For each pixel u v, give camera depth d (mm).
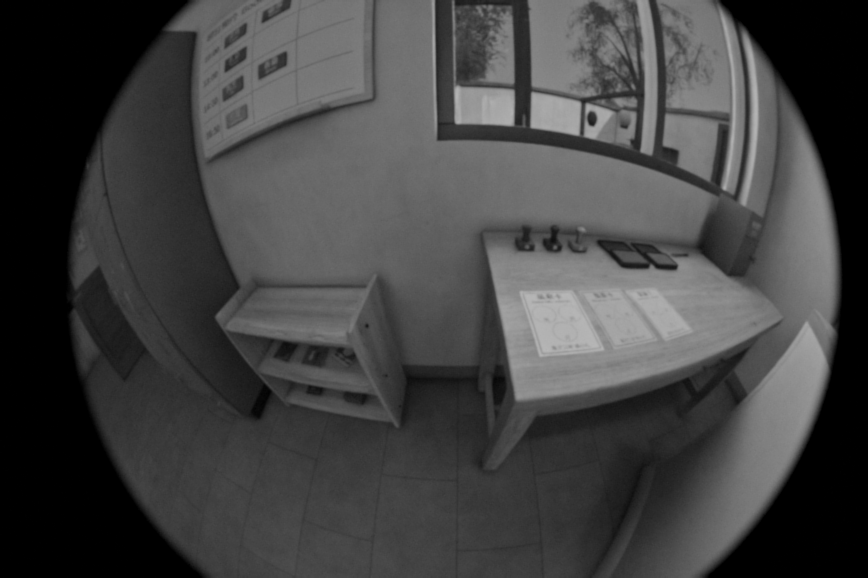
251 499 437
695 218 571
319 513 499
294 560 278
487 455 611
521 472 696
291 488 555
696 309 348
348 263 728
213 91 299
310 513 488
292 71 349
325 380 716
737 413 233
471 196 605
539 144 567
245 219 615
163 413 524
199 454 479
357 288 747
